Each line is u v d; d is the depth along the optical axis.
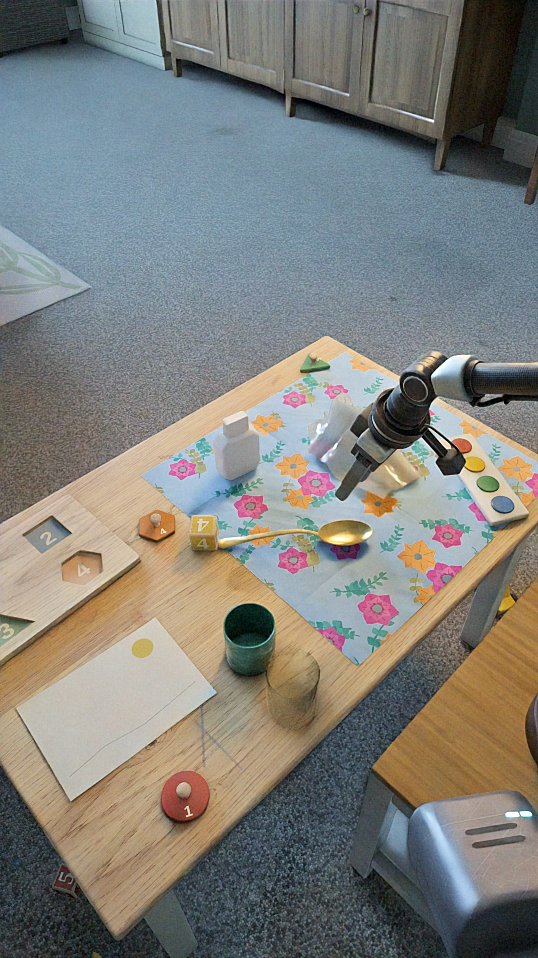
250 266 2.691
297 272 2.656
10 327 2.397
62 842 0.756
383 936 1.129
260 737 0.838
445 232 2.886
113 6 4.560
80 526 1.060
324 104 3.644
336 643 0.928
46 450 1.954
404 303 2.495
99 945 1.122
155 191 3.188
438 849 0.304
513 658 0.983
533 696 0.943
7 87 4.287
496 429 2.009
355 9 3.164
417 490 1.127
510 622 1.026
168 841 0.756
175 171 3.350
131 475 1.156
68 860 0.744
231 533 1.065
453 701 0.938
